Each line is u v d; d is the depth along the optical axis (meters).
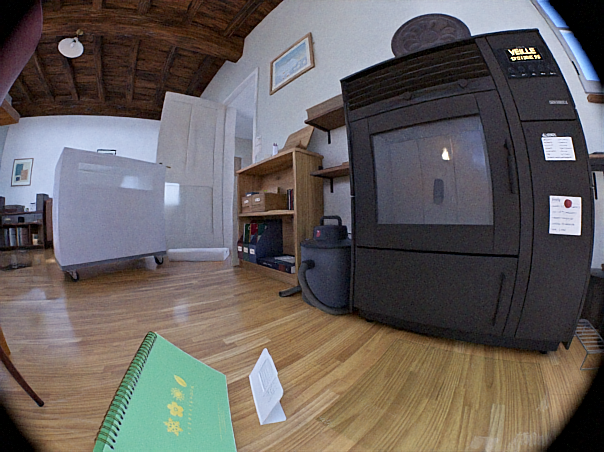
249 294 1.036
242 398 0.344
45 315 0.412
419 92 0.460
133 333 0.532
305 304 0.901
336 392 0.360
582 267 0.136
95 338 0.429
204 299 0.936
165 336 0.560
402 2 0.658
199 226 2.350
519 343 0.271
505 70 0.240
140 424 0.112
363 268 0.655
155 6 1.165
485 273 0.365
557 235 0.207
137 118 3.283
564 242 0.189
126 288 0.954
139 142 3.393
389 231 0.584
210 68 2.714
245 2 1.470
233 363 0.473
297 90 1.417
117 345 0.438
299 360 0.496
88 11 0.660
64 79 1.515
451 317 0.427
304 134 1.289
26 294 0.477
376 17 0.821
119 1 0.838
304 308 0.857
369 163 0.622
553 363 0.146
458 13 0.451
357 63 1.003
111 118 2.878
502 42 0.210
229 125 2.598
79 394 0.195
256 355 0.518
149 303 0.807
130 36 1.256
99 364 0.324
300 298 0.977
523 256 0.284
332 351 0.530
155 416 0.138
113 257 1.171
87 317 0.536
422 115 0.469
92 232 1.014
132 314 0.667
